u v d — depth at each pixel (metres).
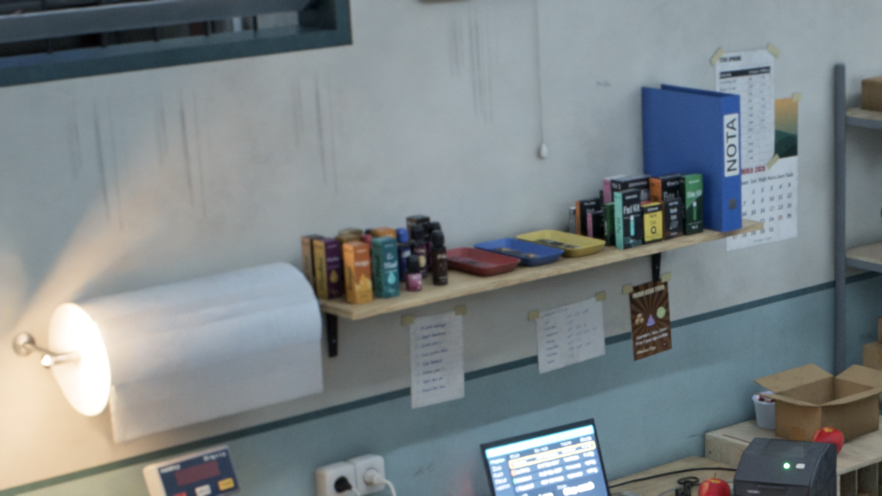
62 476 4.527
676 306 5.663
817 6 5.790
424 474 5.198
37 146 4.332
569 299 5.400
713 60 5.563
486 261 5.034
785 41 5.734
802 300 5.996
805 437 5.728
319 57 4.745
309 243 4.722
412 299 4.734
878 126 5.831
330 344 4.917
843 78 5.870
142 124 4.482
